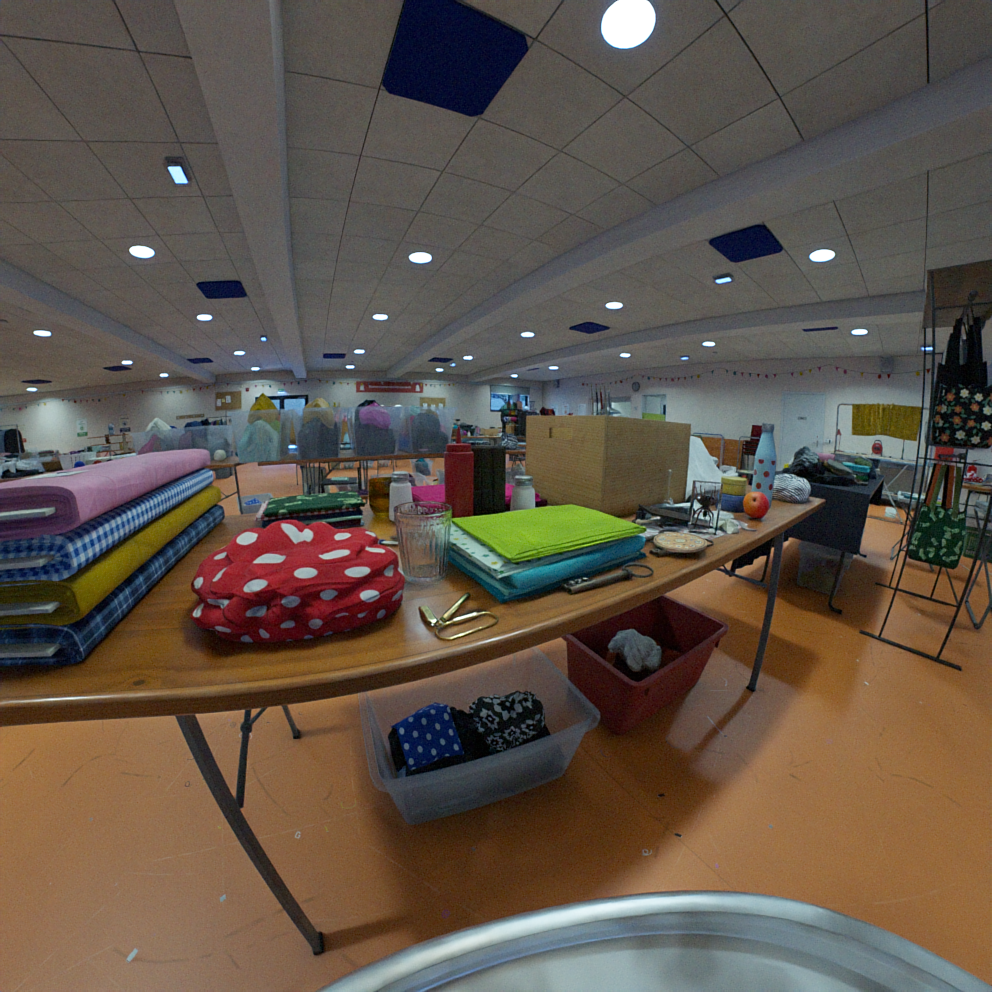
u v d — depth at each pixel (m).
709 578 2.091
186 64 0.722
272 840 0.530
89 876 0.306
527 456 1.011
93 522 0.237
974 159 0.674
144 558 0.329
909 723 0.620
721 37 0.688
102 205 1.337
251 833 0.311
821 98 0.782
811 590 1.714
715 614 1.634
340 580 0.329
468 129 1.489
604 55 0.901
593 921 0.096
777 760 0.691
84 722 0.654
